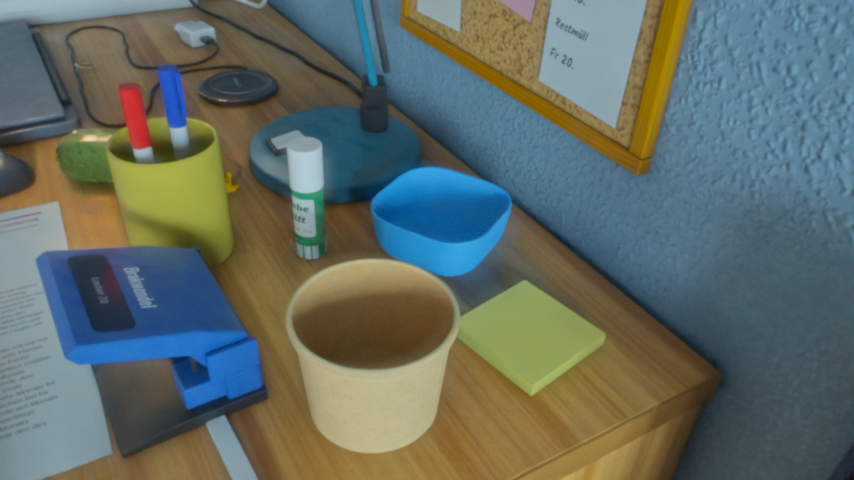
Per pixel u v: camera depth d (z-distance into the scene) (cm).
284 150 62.7
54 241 54.7
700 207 45.3
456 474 38.5
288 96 79.8
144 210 48.0
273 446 39.5
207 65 86.7
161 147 53.0
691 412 46.9
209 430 39.9
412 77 75.6
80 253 41.0
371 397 36.1
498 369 45.1
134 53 89.2
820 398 41.0
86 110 74.2
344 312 43.4
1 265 51.9
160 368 42.8
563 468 40.6
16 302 48.5
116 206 59.4
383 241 52.5
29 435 39.2
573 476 42.4
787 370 42.6
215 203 50.4
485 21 59.6
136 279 40.2
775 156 39.5
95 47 90.4
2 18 93.8
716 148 43.0
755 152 40.6
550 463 39.4
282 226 57.9
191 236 49.9
